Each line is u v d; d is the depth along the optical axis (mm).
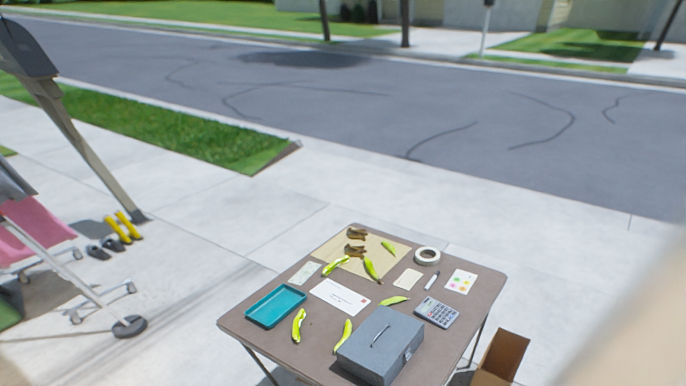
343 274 1157
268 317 1001
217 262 2375
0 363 1738
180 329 1918
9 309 1866
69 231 1831
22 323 1940
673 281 73
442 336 958
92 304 2058
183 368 1726
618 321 93
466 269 1183
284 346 927
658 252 88
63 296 2108
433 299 1043
